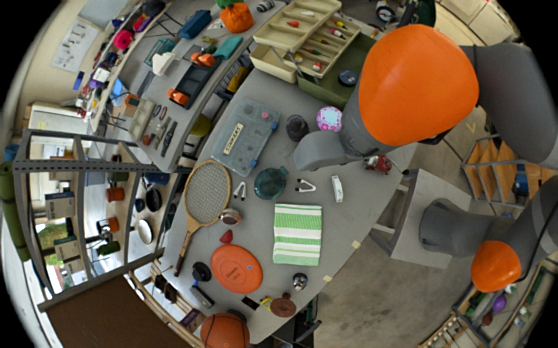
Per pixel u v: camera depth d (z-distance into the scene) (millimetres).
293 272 606
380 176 519
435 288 1068
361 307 1262
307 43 420
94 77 767
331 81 524
